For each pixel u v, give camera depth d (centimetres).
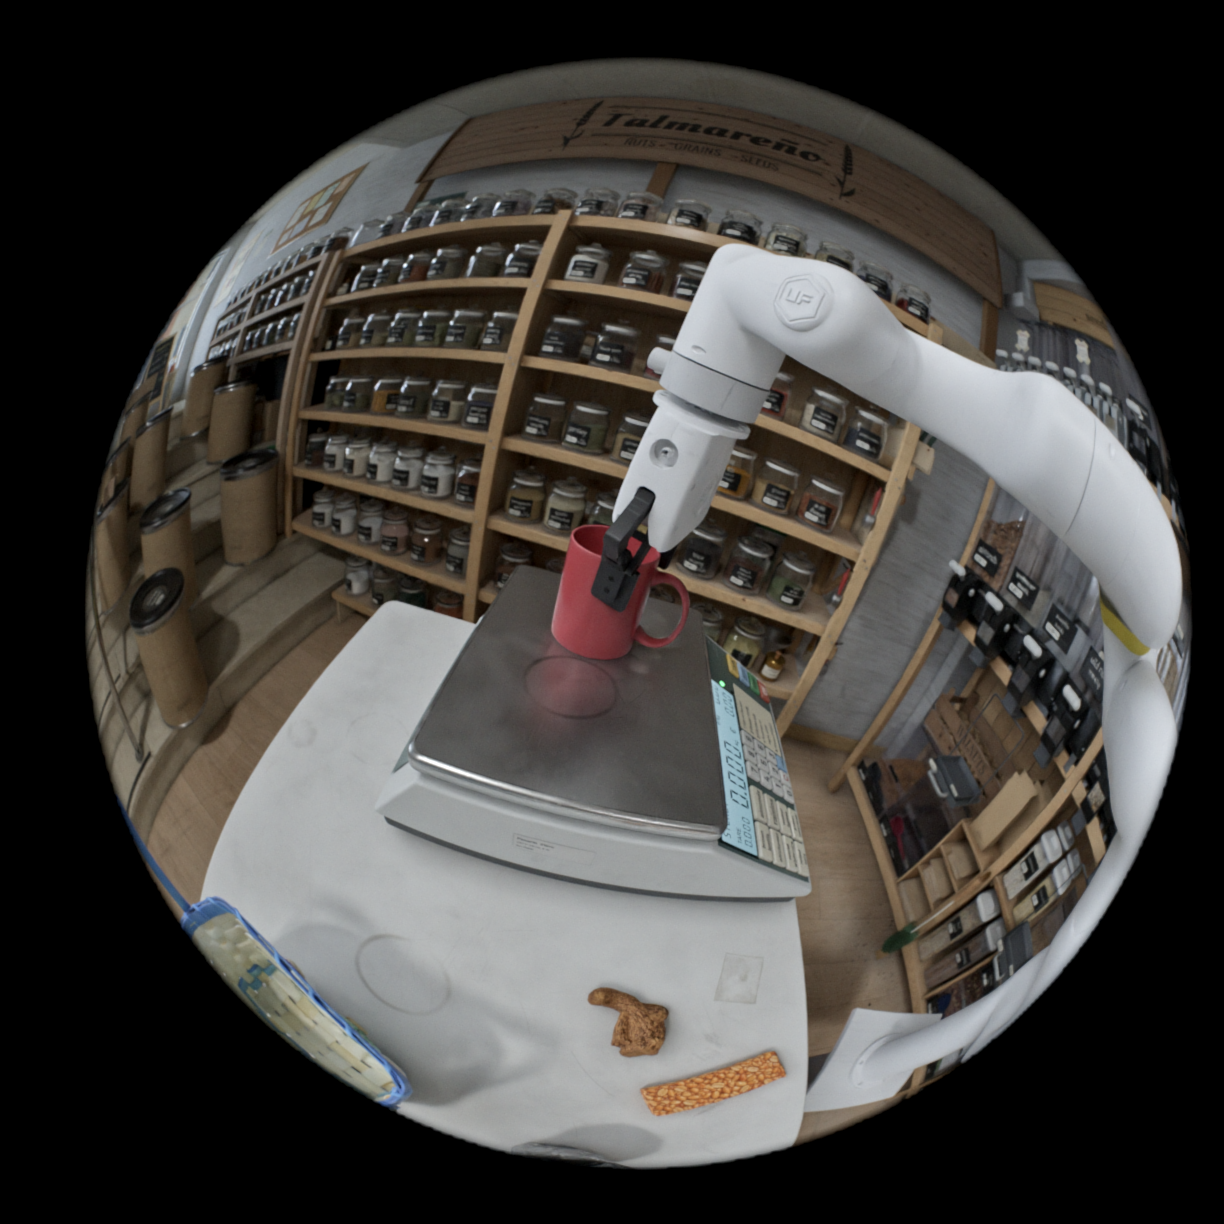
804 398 129.9
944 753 129.7
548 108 60.3
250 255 85.8
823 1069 21.2
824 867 131.1
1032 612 89.3
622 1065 17.9
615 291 98.7
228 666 101.2
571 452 123.5
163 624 56.6
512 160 84.2
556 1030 20.3
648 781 30.9
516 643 40.5
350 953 19.3
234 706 106.7
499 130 69.4
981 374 18.1
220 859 17.2
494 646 39.2
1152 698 6.5
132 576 56.2
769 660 145.2
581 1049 18.9
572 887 34.0
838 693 180.1
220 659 101.0
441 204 97.0
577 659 41.0
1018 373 13.9
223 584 112.1
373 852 29.5
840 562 155.8
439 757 27.1
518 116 62.9
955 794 85.0
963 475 129.2
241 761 91.3
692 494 30.9
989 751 122.3
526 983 24.0
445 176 93.2
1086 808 37.2
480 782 26.9
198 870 42.1
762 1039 21.0
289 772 31.6
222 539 125.2
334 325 135.3
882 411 122.8
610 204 87.0
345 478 138.4
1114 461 7.2
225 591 115.7
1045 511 13.2
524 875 33.7
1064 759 57.6
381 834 31.6
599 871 30.8
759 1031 22.0
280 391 153.4
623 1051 18.4
